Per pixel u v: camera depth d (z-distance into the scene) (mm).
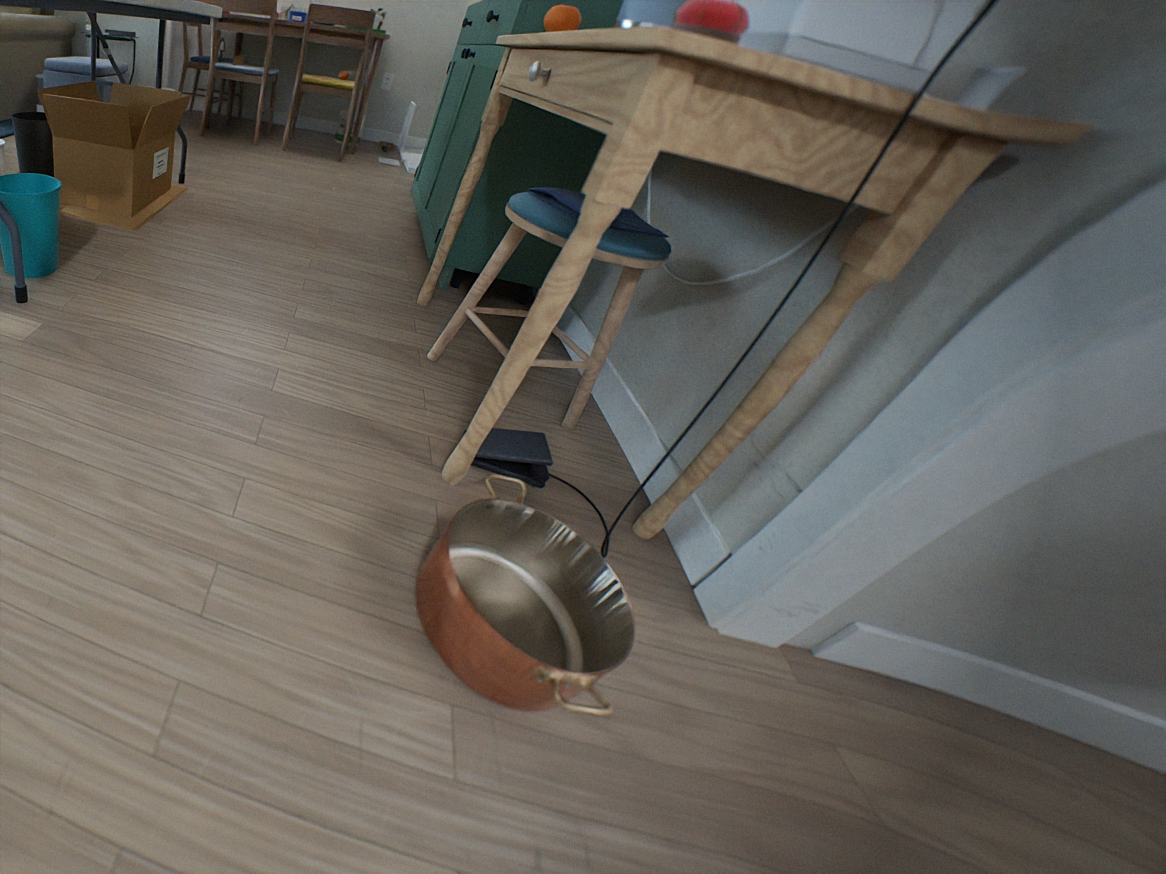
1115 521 386
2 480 762
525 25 1136
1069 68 370
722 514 680
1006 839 417
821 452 544
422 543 736
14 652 552
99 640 576
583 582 613
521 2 1116
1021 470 382
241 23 3011
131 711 514
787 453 596
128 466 815
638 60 515
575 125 1201
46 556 662
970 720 506
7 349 1050
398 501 803
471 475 866
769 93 449
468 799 457
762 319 695
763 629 586
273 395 1010
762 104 456
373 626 620
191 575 661
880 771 457
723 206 832
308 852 417
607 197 550
